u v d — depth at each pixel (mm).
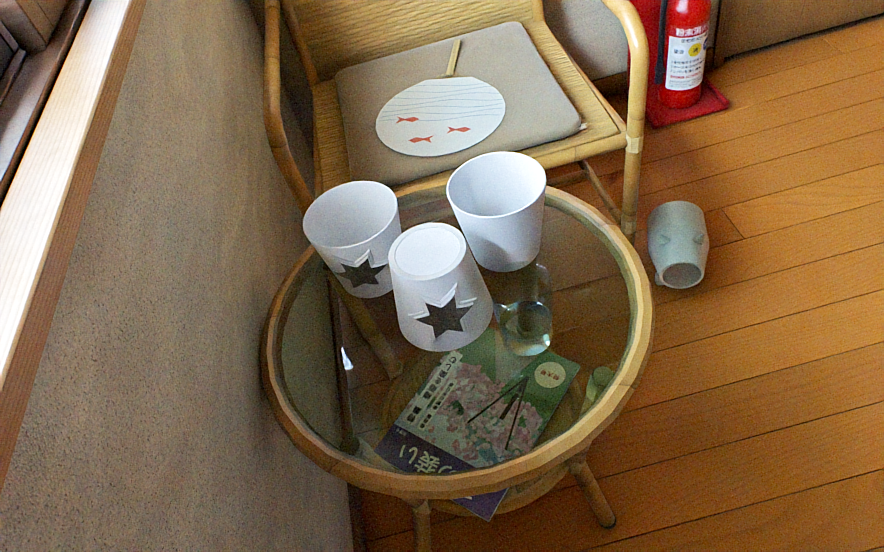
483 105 1164
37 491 366
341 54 1388
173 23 849
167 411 542
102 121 526
